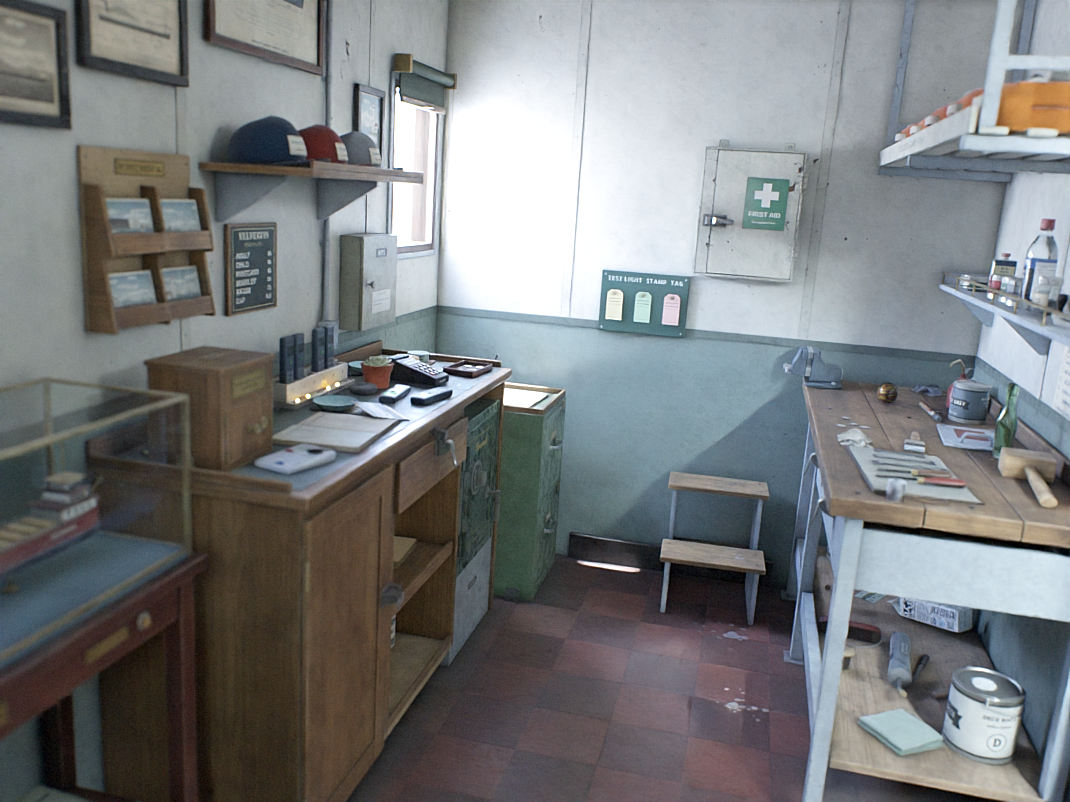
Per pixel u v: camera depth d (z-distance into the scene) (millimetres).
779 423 3596
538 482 3354
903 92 3261
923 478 2160
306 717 1879
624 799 2350
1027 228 2916
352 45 2827
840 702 2453
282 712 1888
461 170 3703
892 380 3463
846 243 3406
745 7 3330
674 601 3537
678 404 3678
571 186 3606
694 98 3434
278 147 2134
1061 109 1844
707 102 3426
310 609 1837
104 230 1772
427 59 3437
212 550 1851
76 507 1560
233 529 1829
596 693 2844
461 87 3637
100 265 1790
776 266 3339
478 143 3665
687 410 3674
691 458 3709
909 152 2570
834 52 3286
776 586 3729
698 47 3396
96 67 1752
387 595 2209
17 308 1658
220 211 2215
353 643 2091
